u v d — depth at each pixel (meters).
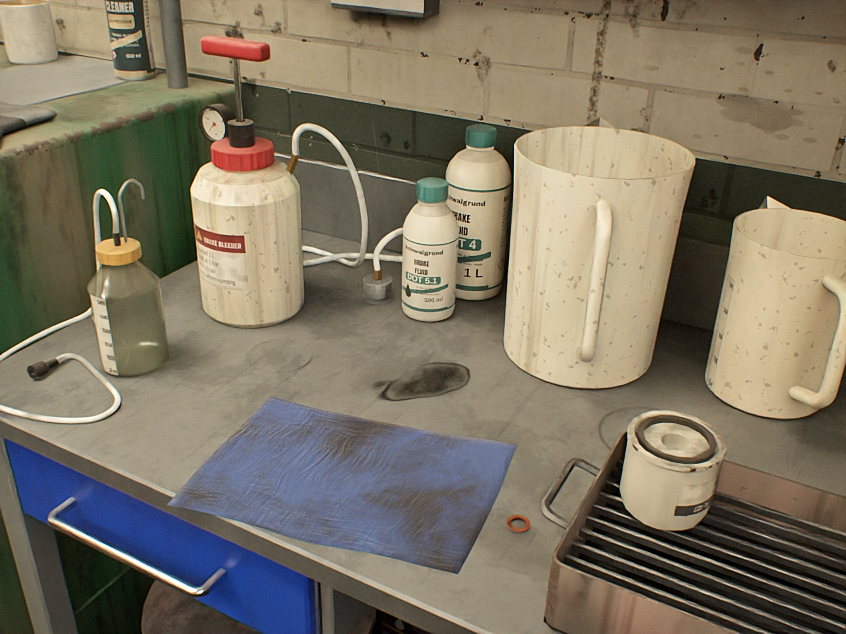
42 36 1.406
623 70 1.052
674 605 0.642
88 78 1.336
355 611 0.851
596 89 1.078
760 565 0.675
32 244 1.063
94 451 0.853
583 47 1.065
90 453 0.850
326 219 1.352
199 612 1.129
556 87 1.103
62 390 0.949
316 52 1.260
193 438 0.877
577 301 0.924
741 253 0.891
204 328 1.083
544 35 1.083
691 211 1.083
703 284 1.091
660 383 0.995
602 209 0.835
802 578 0.662
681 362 1.040
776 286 0.865
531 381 0.992
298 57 1.279
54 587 1.095
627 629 0.629
